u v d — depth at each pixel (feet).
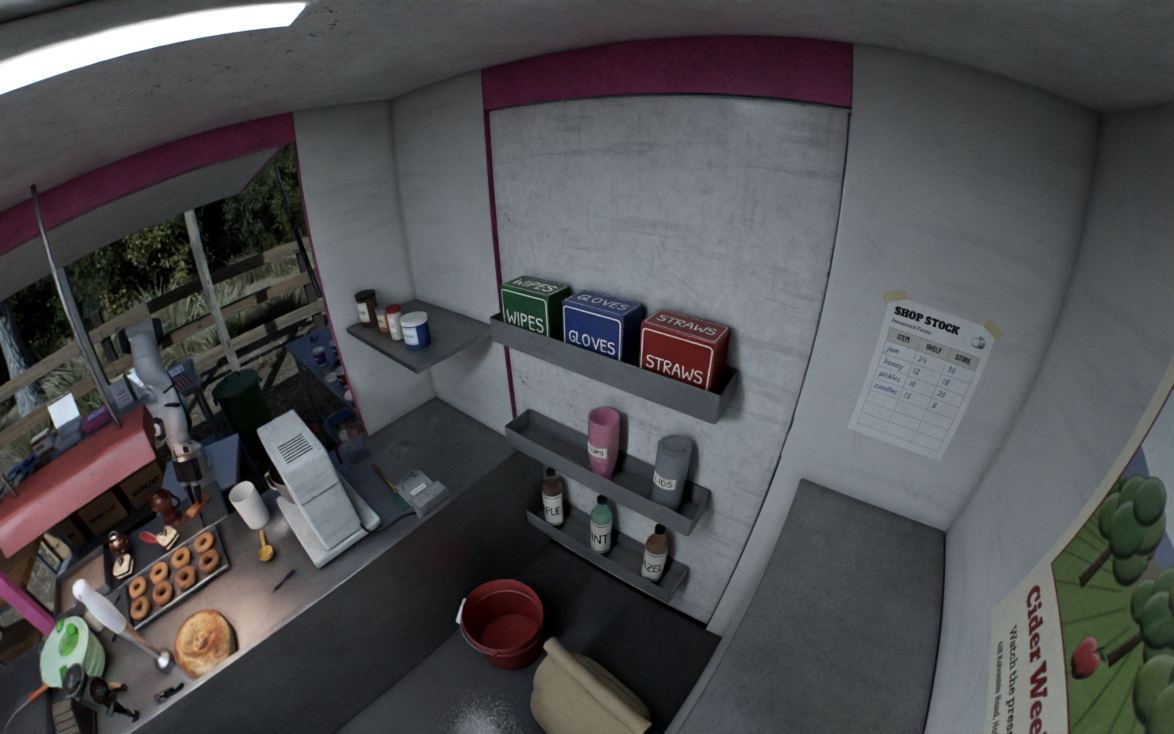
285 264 23.019
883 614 1.652
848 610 1.736
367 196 3.935
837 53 1.466
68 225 1.664
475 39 1.910
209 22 0.580
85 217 1.799
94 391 9.646
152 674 1.693
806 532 2.258
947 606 1.511
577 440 4.115
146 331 3.314
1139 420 0.496
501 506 4.240
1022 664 0.665
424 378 5.371
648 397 2.826
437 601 3.780
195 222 7.222
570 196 2.974
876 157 1.604
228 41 0.924
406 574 3.324
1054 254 1.100
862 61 1.403
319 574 3.089
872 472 2.290
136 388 5.714
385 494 4.030
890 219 1.695
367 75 2.325
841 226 1.891
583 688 2.807
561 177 2.945
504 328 3.480
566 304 3.003
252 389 8.010
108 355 7.582
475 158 3.316
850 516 2.307
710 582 3.823
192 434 9.154
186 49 0.802
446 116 3.303
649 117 2.335
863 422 2.225
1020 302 1.329
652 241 2.733
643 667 3.812
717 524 3.437
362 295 4.053
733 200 2.268
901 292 1.802
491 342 4.261
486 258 3.768
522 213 3.332
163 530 2.929
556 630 4.268
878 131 1.534
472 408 5.099
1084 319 0.926
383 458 4.514
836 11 1.059
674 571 4.076
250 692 2.023
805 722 1.263
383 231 4.245
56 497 1.334
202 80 1.188
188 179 2.703
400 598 3.325
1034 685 0.542
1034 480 1.132
